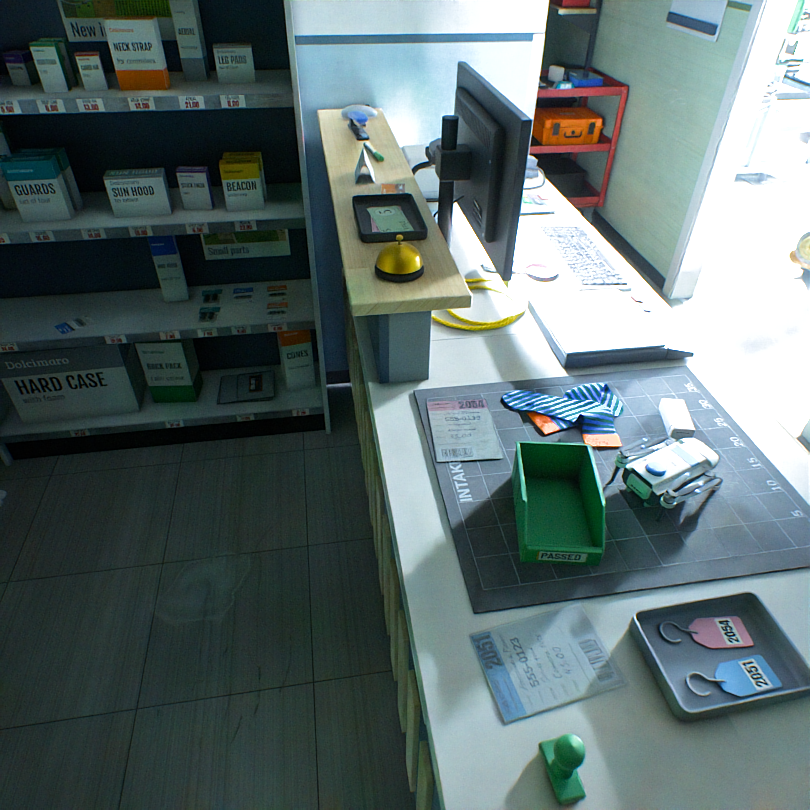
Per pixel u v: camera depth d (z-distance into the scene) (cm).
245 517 206.1
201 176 179.7
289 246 219.1
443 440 100.7
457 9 182.8
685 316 310.3
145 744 150.4
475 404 108.1
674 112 305.9
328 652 169.3
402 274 104.6
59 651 168.7
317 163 204.5
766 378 270.1
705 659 72.0
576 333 120.0
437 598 78.4
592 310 126.9
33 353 203.4
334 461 227.1
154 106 158.0
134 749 149.5
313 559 193.1
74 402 218.3
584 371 117.0
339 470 223.5
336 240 222.7
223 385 237.3
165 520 204.7
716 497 91.8
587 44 389.9
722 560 83.0
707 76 278.9
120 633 173.0
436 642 73.7
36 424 220.3
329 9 177.7
